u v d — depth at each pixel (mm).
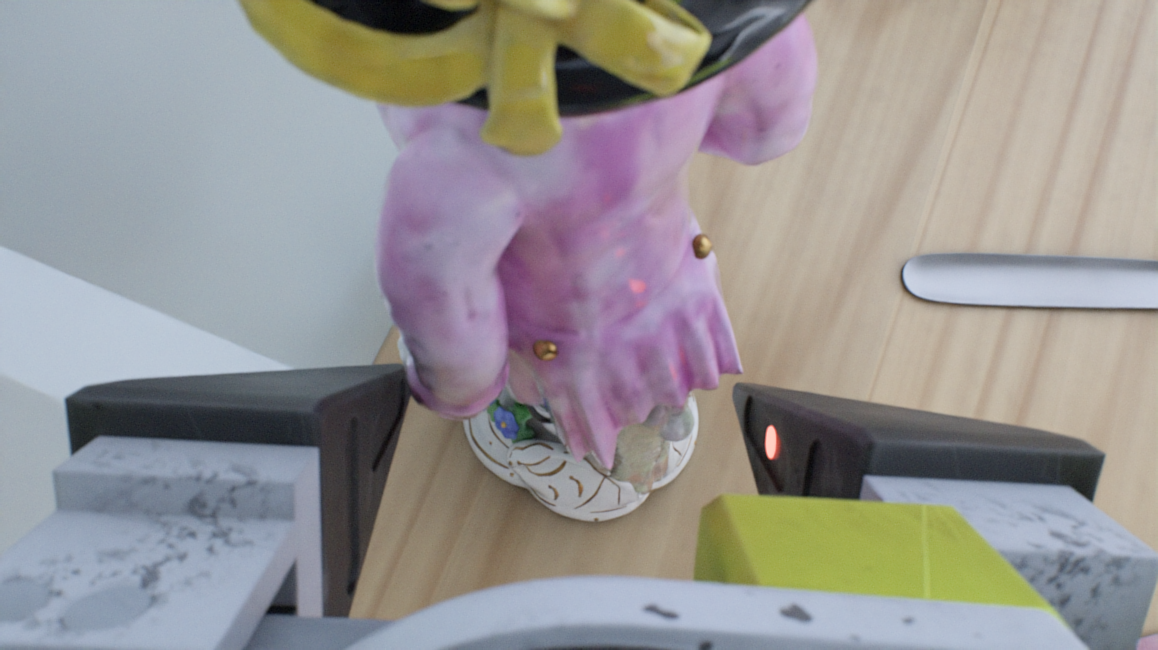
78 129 120
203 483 75
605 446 128
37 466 138
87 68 118
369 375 116
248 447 82
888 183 234
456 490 208
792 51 80
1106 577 73
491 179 69
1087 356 216
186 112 141
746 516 64
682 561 201
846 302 222
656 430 137
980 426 96
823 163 236
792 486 108
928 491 83
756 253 228
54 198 121
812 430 101
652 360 113
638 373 115
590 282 95
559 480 189
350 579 104
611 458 132
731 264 227
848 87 244
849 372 216
